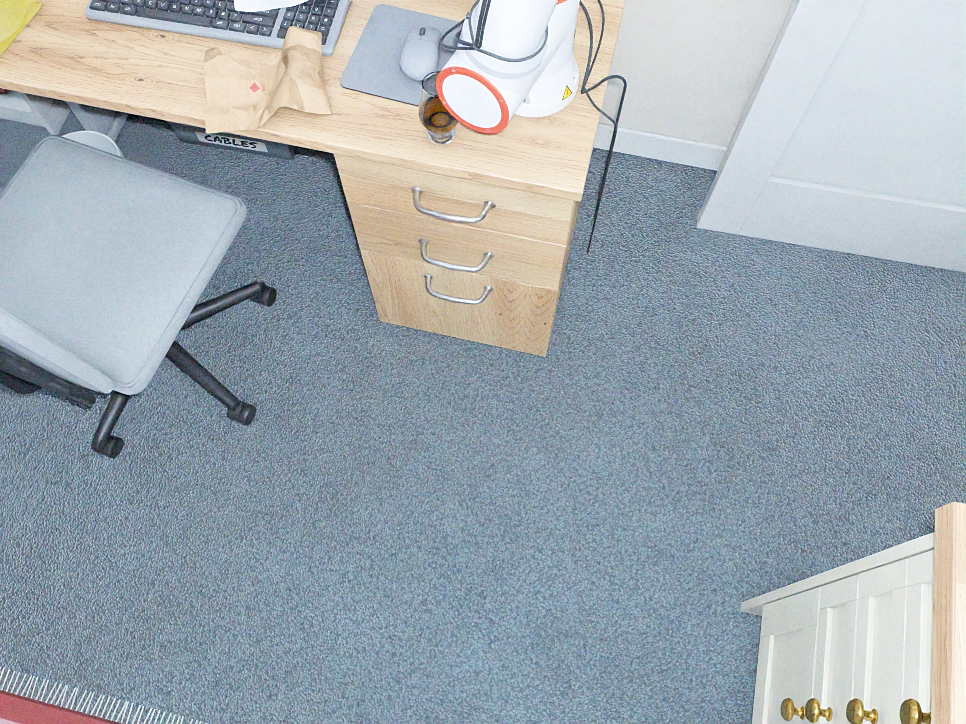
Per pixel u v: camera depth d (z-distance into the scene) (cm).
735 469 181.3
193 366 180.7
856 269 201.0
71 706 162.7
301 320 196.4
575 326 195.3
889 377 189.7
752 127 168.2
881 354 192.0
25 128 219.5
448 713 162.1
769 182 183.2
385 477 181.1
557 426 185.5
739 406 187.1
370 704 162.8
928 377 189.6
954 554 84.4
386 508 178.3
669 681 164.2
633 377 190.1
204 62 130.3
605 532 176.0
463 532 176.2
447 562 173.7
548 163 125.7
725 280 200.0
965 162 167.1
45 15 138.3
